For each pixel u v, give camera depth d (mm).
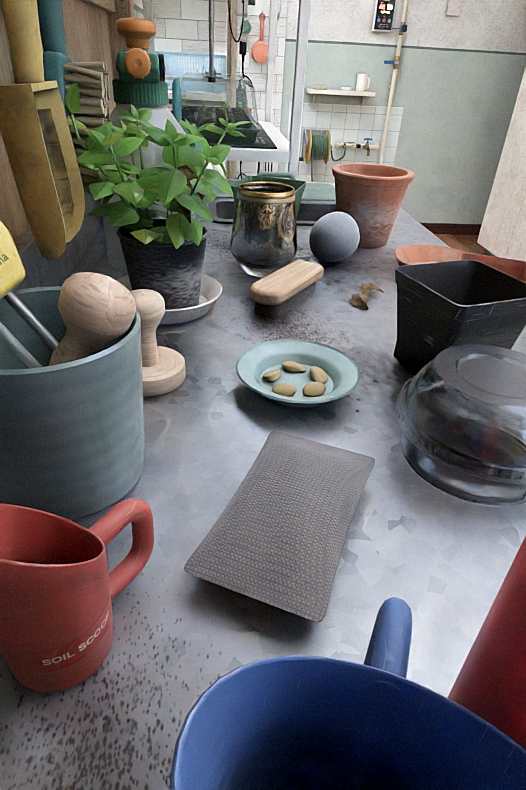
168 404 406
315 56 3302
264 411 404
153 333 411
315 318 556
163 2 3080
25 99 354
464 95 3494
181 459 352
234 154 1169
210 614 255
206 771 118
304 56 1074
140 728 210
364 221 747
